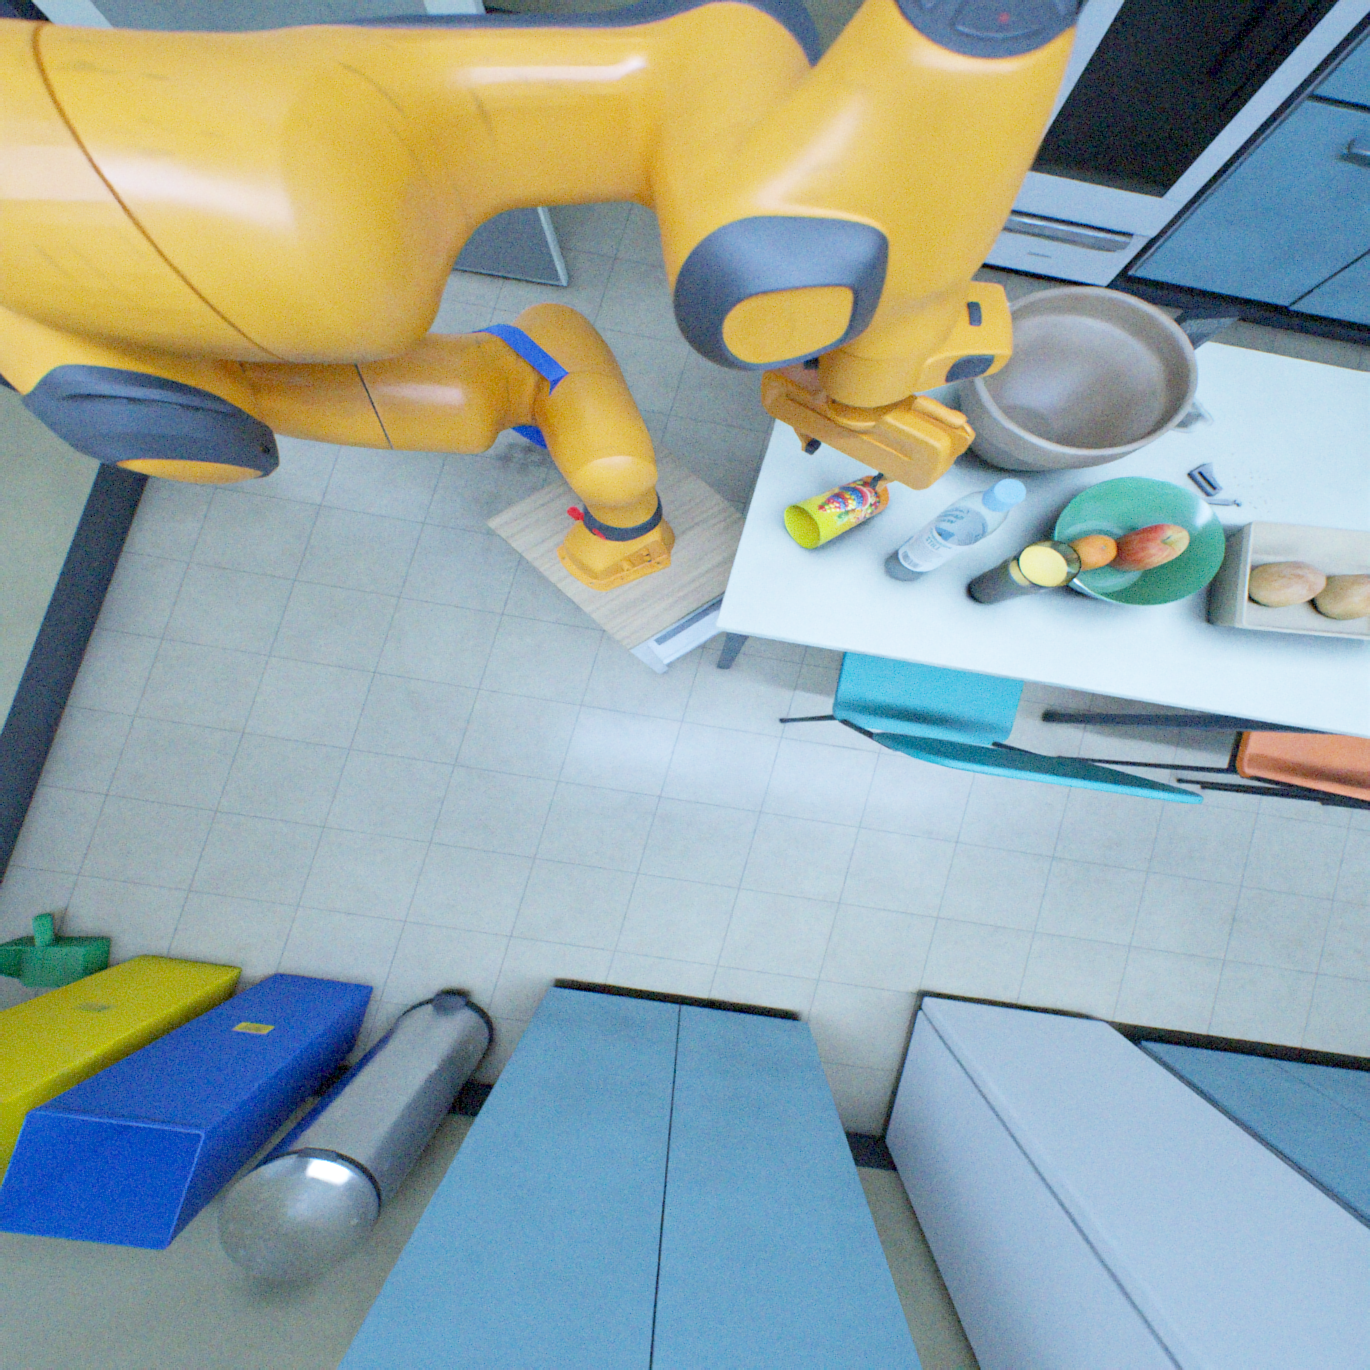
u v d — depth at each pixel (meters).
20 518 1.110
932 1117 1.136
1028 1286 0.801
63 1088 0.913
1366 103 0.949
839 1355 0.602
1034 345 0.570
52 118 0.145
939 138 0.165
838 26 1.241
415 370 0.343
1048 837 1.380
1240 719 0.881
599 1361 0.562
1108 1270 0.702
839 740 1.366
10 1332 0.719
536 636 1.342
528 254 1.288
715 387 1.394
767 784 1.352
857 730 0.795
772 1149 0.876
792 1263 0.696
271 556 1.321
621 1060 1.031
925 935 1.353
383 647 1.323
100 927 1.263
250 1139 0.955
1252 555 0.640
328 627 1.319
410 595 1.332
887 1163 1.242
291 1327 0.772
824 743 1.364
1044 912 1.370
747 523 0.617
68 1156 0.898
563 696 1.339
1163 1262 0.684
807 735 1.363
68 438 0.249
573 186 0.234
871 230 0.194
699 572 0.790
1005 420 0.502
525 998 1.300
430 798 1.312
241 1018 1.097
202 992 1.167
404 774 1.312
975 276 1.442
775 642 1.370
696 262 0.204
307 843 1.293
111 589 1.300
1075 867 1.379
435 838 1.308
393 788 1.309
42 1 0.897
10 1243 0.818
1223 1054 1.258
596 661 1.346
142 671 1.294
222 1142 0.878
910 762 1.372
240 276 0.180
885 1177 1.203
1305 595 0.593
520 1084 0.929
